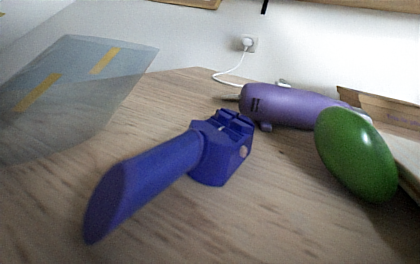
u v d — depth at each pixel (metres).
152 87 0.201
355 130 0.101
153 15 0.682
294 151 0.122
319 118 0.121
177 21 0.643
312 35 0.537
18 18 0.646
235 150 0.090
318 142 0.107
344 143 0.096
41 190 0.059
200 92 0.222
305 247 0.059
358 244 0.064
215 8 0.657
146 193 0.054
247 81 0.394
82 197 0.060
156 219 0.058
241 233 0.059
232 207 0.068
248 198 0.074
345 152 0.092
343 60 0.466
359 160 0.088
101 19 0.696
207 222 0.060
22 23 0.659
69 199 0.058
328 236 0.065
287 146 0.127
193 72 0.362
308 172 0.101
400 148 0.118
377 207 0.085
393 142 0.127
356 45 0.496
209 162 0.081
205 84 0.274
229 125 0.119
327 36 0.529
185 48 0.548
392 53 0.467
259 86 0.177
